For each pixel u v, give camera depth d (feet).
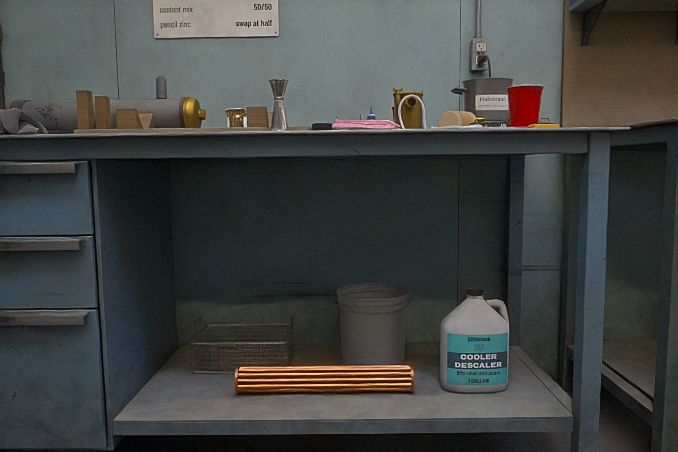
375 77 6.387
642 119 6.352
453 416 4.579
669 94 6.320
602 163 4.227
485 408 4.723
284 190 6.531
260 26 6.317
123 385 4.829
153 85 6.410
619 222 6.549
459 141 4.248
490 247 6.589
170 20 6.315
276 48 6.358
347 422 4.561
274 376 5.019
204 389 5.208
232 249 6.610
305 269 6.630
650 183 6.498
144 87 6.413
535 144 4.247
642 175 6.488
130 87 6.414
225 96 6.419
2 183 4.302
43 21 6.340
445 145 4.252
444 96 6.405
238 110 4.847
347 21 6.322
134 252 5.127
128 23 6.337
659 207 6.527
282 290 6.659
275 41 6.350
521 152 4.254
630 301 6.650
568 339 6.428
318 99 6.417
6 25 6.347
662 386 4.457
